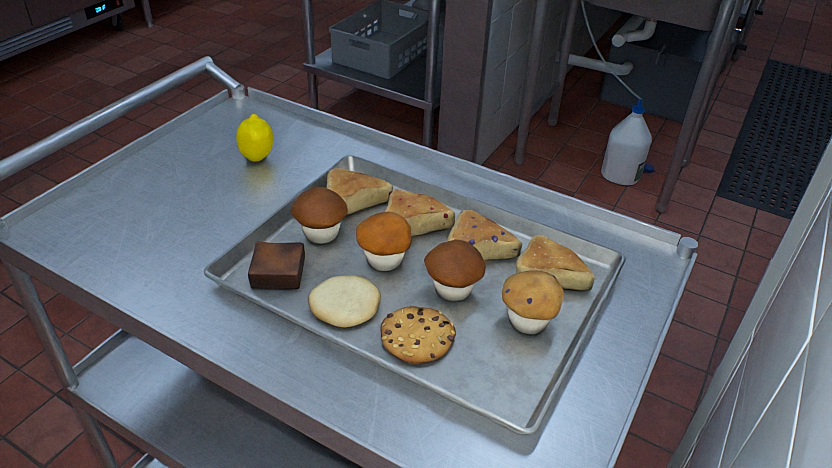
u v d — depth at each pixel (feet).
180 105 9.751
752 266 7.426
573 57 9.859
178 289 2.797
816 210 1.974
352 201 3.163
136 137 9.047
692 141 8.681
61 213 3.160
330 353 2.562
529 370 2.525
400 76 8.894
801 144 9.483
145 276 2.850
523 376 2.502
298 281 2.782
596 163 8.934
